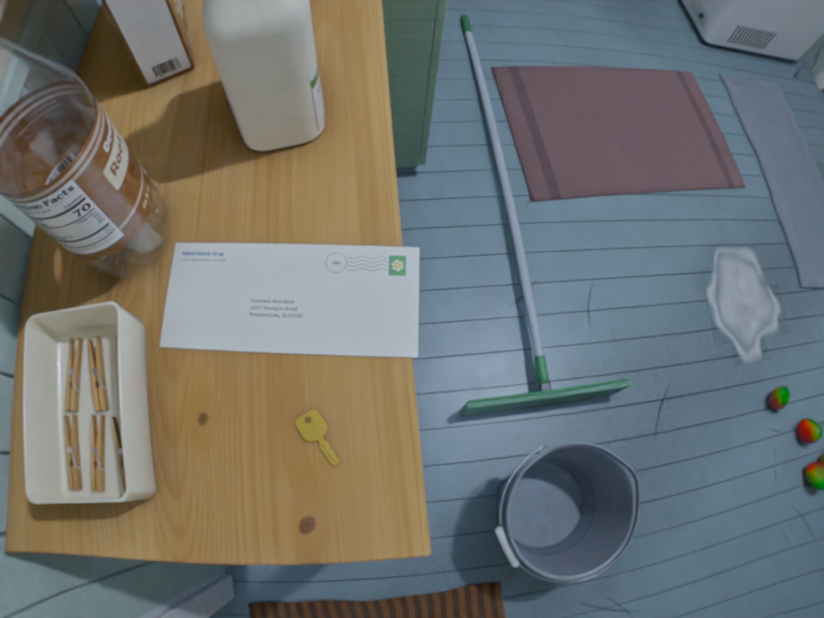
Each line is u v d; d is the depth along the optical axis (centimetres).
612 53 165.8
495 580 112.7
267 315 47.2
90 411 42.9
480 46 161.5
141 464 39.5
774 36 161.3
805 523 119.0
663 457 123.9
